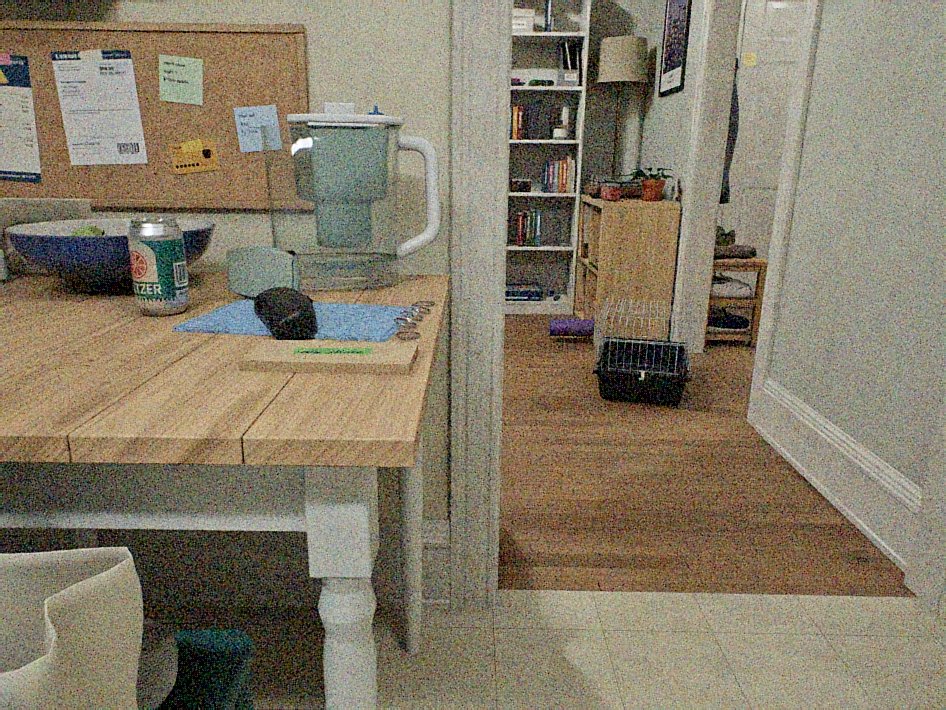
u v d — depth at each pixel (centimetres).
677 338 353.4
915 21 168.4
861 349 189.0
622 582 160.7
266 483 58.6
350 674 62.3
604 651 138.1
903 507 167.4
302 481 58.5
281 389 61.9
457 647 138.7
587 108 433.3
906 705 125.6
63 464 58.3
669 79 374.7
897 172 174.3
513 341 373.9
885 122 179.7
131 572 49.9
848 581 162.3
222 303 97.4
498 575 162.9
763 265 353.9
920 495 162.5
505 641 140.6
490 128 123.0
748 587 159.5
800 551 174.5
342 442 51.0
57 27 119.2
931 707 125.2
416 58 121.2
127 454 51.4
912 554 158.8
